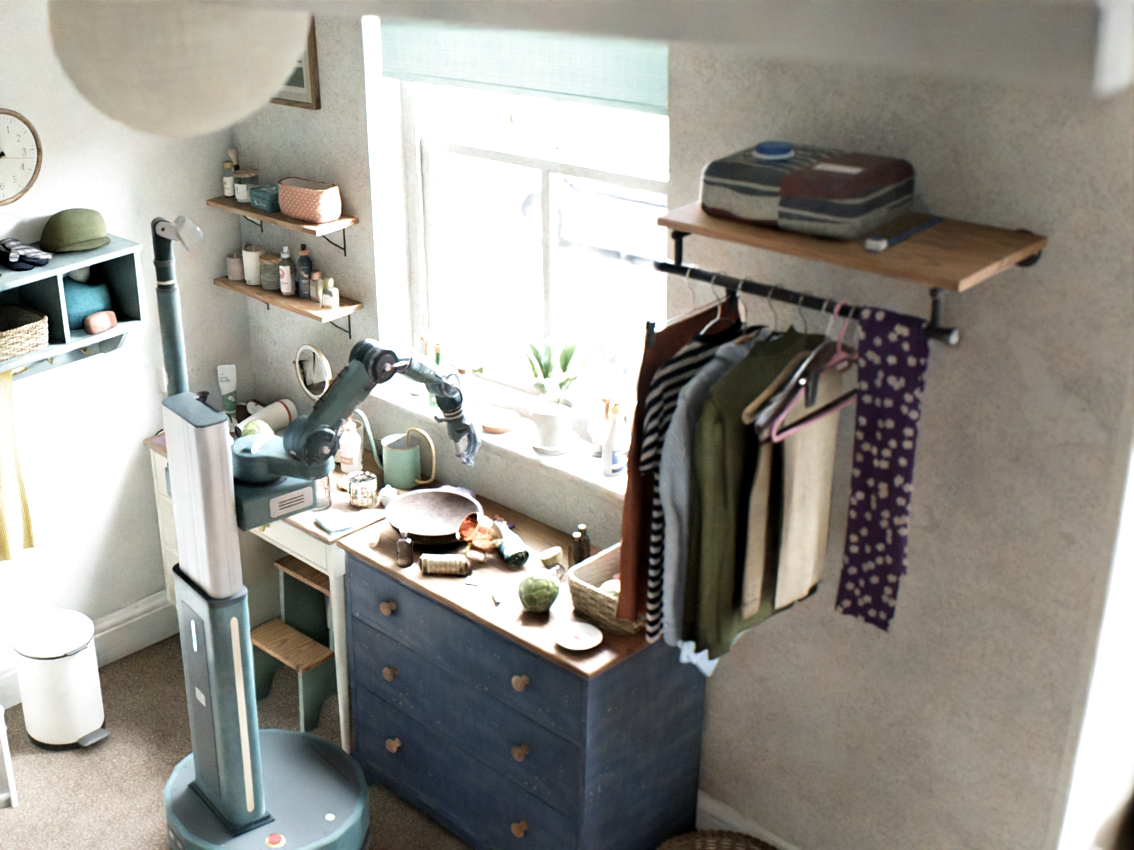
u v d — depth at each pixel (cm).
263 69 180.7
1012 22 91.8
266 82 182.9
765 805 332.2
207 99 180.6
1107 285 233.7
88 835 388.1
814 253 248.0
